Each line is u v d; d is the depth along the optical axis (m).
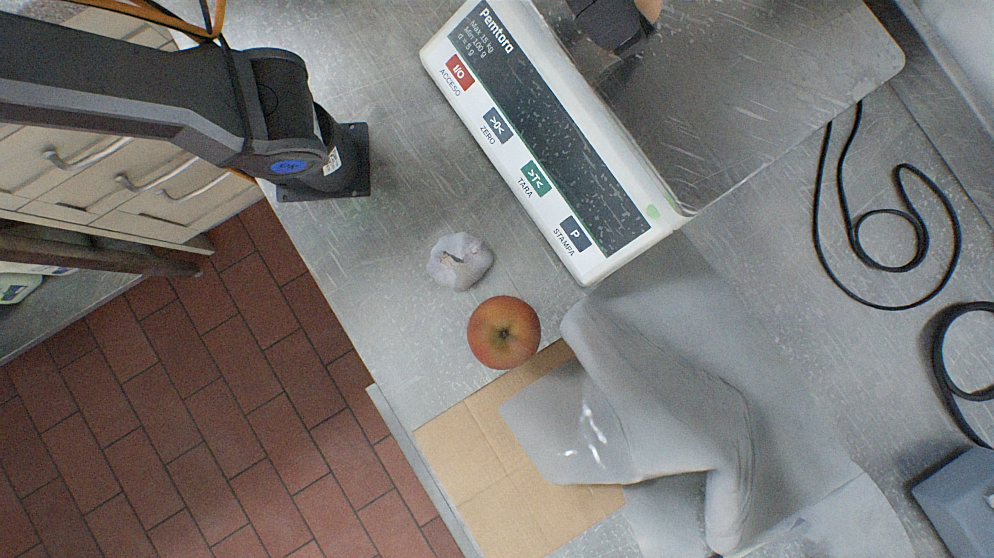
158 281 1.384
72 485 1.336
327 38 0.529
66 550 1.322
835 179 0.518
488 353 0.440
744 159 0.412
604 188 0.454
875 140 0.522
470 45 0.476
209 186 0.996
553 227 0.477
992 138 0.463
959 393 0.493
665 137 0.413
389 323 0.503
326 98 0.523
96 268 1.044
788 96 0.417
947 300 0.507
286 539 1.327
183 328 1.374
